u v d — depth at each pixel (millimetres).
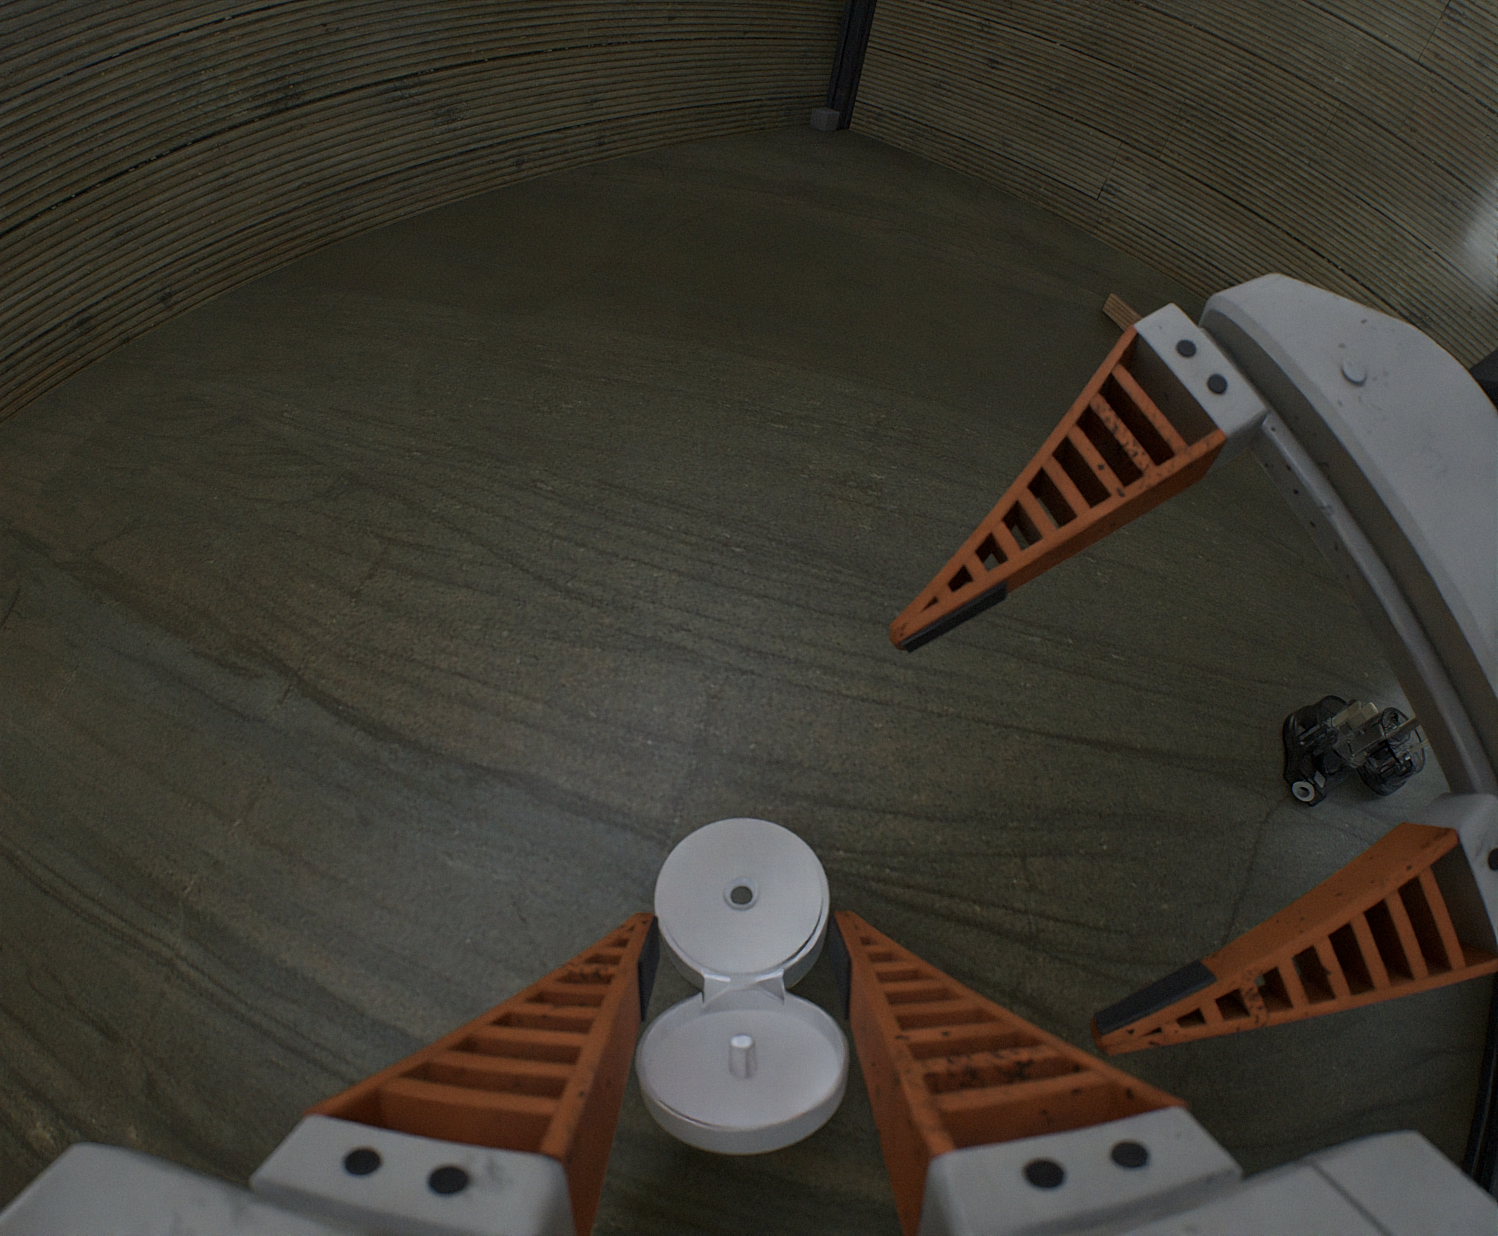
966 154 695
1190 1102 178
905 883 219
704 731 243
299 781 208
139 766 197
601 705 244
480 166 486
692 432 337
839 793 236
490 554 276
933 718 259
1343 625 334
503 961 188
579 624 262
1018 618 295
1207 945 214
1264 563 352
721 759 238
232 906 179
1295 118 422
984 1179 52
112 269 301
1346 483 100
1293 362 100
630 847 215
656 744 238
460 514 287
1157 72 487
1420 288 427
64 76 194
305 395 325
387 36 341
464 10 366
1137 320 487
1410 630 93
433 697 235
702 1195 156
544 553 280
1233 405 109
